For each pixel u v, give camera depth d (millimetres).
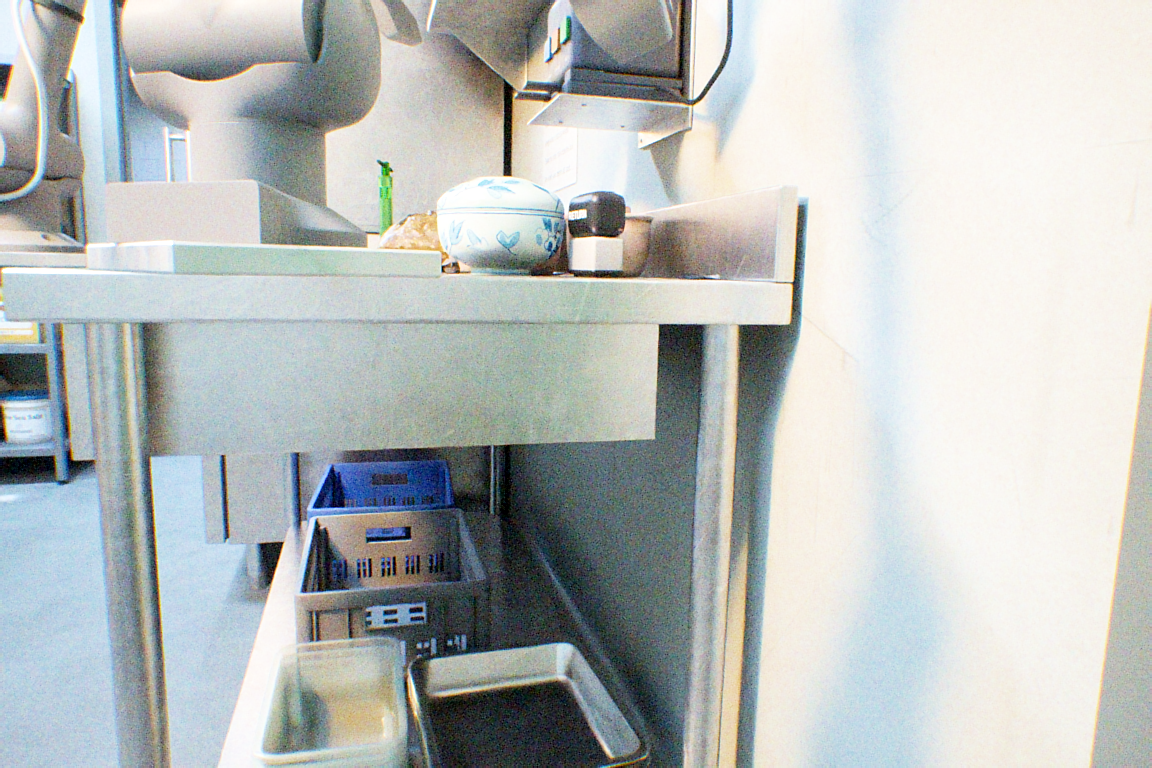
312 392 709
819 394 710
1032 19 473
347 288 623
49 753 1422
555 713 1112
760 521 823
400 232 1122
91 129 3380
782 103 762
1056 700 465
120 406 616
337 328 707
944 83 547
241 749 1064
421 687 1057
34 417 3159
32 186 793
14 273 561
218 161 370
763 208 739
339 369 712
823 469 706
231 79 362
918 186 576
